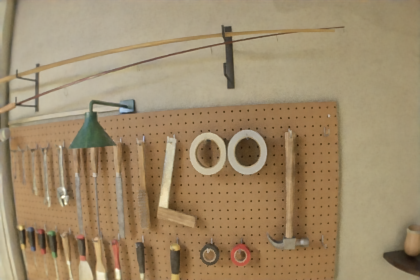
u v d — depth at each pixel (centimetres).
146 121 97.0
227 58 93.3
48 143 104.8
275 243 85.8
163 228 97.8
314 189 88.6
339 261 90.0
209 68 94.8
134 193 99.0
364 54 85.6
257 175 91.5
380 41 84.2
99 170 101.1
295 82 90.3
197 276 96.5
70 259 101.5
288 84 90.7
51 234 101.7
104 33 101.0
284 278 91.4
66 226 105.4
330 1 86.6
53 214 106.4
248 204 92.4
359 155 87.6
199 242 95.8
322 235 88.4
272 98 91.8
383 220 86.7
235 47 93.0
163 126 96.1
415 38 81.4
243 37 92.4
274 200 90.9
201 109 93.6
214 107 92.9
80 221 98.2
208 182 94.3
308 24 88.5
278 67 91.0
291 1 89.0
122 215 95.6
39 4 106.8
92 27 101.9
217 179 93.8
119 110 99.8
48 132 104.9
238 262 88.5
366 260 88.2
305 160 88.7
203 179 94.5
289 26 89.6
